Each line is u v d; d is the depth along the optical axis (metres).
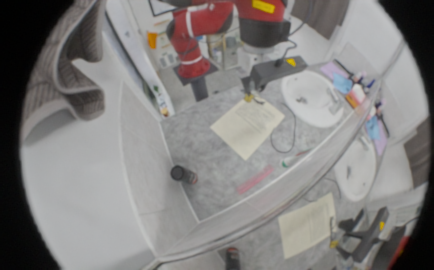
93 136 0.137
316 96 0.747
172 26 0.347
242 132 0.543
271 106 0.589
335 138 0.352
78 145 0.096
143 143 0.325
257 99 0.606
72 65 0.054
